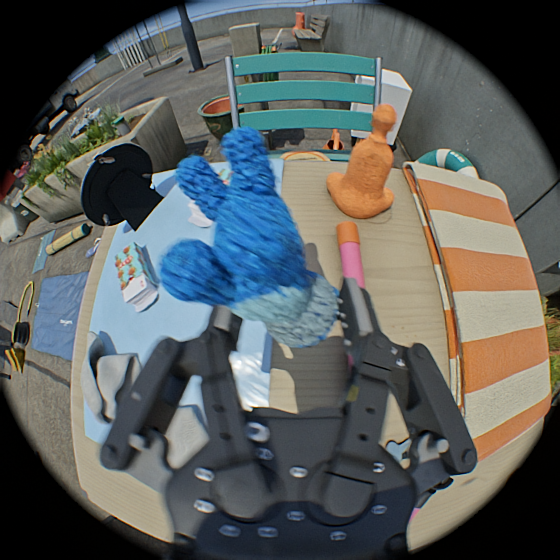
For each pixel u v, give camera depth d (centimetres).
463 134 67.3
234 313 8.8
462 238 22.4
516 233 22.3
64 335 92.2
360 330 8.5
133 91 256.4
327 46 243.7
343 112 47.2
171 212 28.4
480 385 16.1
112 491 14.8
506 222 23.1
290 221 8.5
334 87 41.9
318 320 11.1
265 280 6.0
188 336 22.3
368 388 6.1
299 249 8.1
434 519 12.0
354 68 36.9
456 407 5.5
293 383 20.3
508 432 13.1
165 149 105.2
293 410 19.3
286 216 8.4
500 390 15.5
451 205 24.3
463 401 16.3
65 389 82.3
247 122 50.2
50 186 86.0
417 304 22.1
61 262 114.7
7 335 96.0
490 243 22.1
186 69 259.3
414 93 93.1
